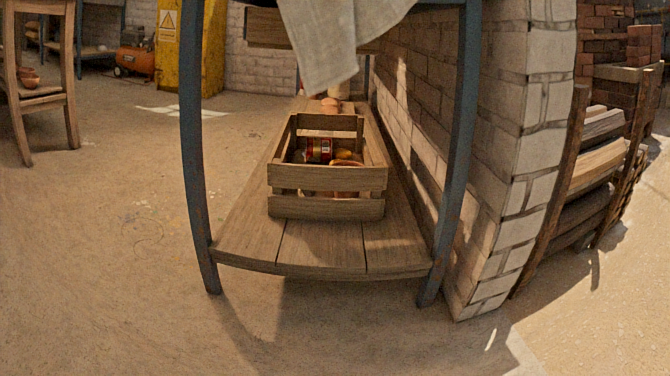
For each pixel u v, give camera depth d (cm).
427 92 91.4
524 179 38.9
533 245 37.4
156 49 230.2
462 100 49.2
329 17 45.6
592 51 130.1
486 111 52.5
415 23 113.9
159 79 227.9
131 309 23.0
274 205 63.9
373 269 46.1
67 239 32.5
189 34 50.5
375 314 44.0
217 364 16.4
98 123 128.7
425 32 99.2
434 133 80.2
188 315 33.0
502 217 38.8
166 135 141.6
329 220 64.0
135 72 265.4
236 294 47.1
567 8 41.6
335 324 40.6
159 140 132.9
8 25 55.8
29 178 43.7
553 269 40.2
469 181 53.5
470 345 23.5
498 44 50.2
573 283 26.0
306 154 94.3
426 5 77.4
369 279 46.7
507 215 38.3
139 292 32.7
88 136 108.5
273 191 65.3
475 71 49.6
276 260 47.8
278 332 35.9
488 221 41.5
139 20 276.9
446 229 46.7
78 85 183.0
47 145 77.6
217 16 253.1
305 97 197.7
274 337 33.7
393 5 46.8
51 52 268.5
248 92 270.6
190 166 48.2
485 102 52.7
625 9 123.8
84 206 56.1
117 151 106.2
